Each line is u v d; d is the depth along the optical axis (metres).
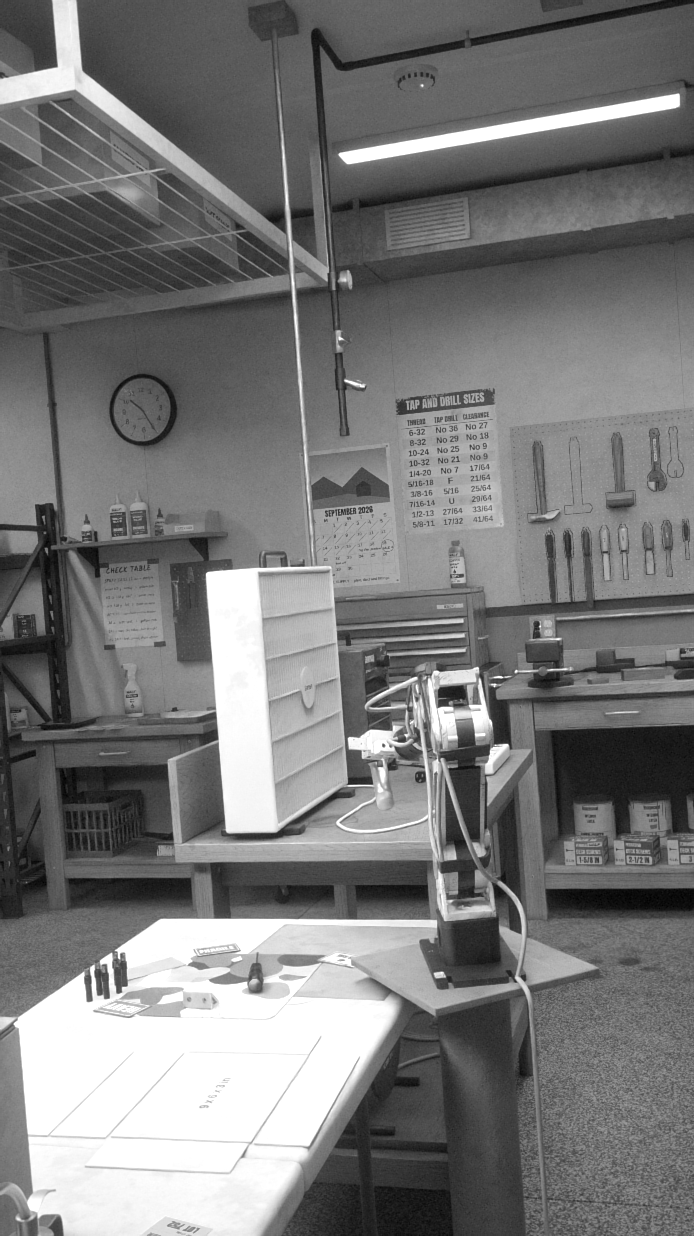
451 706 1.703
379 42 3.472
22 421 5.798
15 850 5.239
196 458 5.568
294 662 2.528
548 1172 2.698
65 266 3.851
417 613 4.956
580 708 4.541
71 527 5.758
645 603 5.061
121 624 5.712
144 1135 1.374
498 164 4.595
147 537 5.427
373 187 4.755
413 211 4.799
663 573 5.036
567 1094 3.087
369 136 4.196
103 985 1.858
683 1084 3.095
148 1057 1.605
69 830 5.335
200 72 3.583
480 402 5.201
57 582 5.757
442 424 5.250
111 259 3.811
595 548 5.080
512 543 5.198
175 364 5.571
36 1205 0.979
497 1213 1.749
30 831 5.410
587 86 3.906
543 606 5.176
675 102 3.978
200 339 5.532
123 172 3.281
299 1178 1.277
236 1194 1.230
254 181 4.581
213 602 2.360
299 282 4.117
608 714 4.477
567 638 5.156
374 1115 2.555
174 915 5.084
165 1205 1.219
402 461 5.307
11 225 3.395
